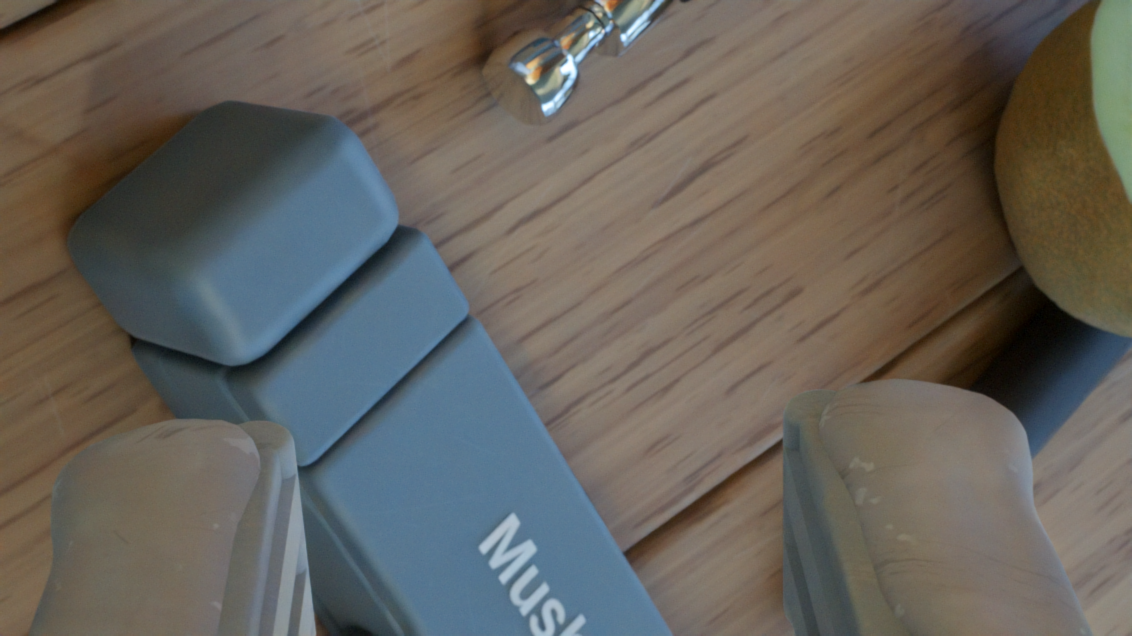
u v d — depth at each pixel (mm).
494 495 335
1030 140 406
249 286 307
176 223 307
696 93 389
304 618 147
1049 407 428
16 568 329
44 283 325
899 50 414
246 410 315
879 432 140
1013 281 443
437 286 324
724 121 393
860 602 129
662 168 387
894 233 420
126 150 329
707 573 406
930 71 420
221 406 321
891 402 143
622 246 384
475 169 365
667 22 383
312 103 346
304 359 313
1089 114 395
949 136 425
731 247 398
